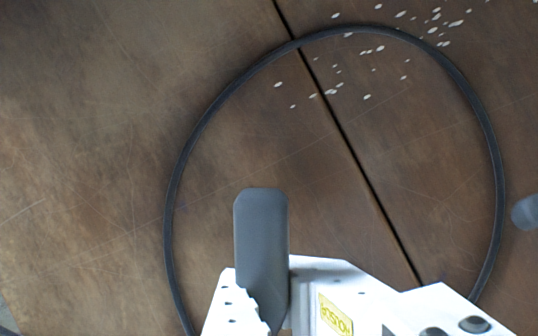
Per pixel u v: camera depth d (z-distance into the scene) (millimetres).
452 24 412
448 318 226
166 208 421
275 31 420
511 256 409
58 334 429
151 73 425
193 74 423
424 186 413
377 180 415
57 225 429
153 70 425
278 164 419
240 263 267
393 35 411
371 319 238
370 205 415
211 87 422
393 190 414
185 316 419
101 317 427
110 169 427
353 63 416
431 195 413
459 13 412
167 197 421
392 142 414
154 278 424
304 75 419
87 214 428
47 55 430
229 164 421
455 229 411
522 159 409
